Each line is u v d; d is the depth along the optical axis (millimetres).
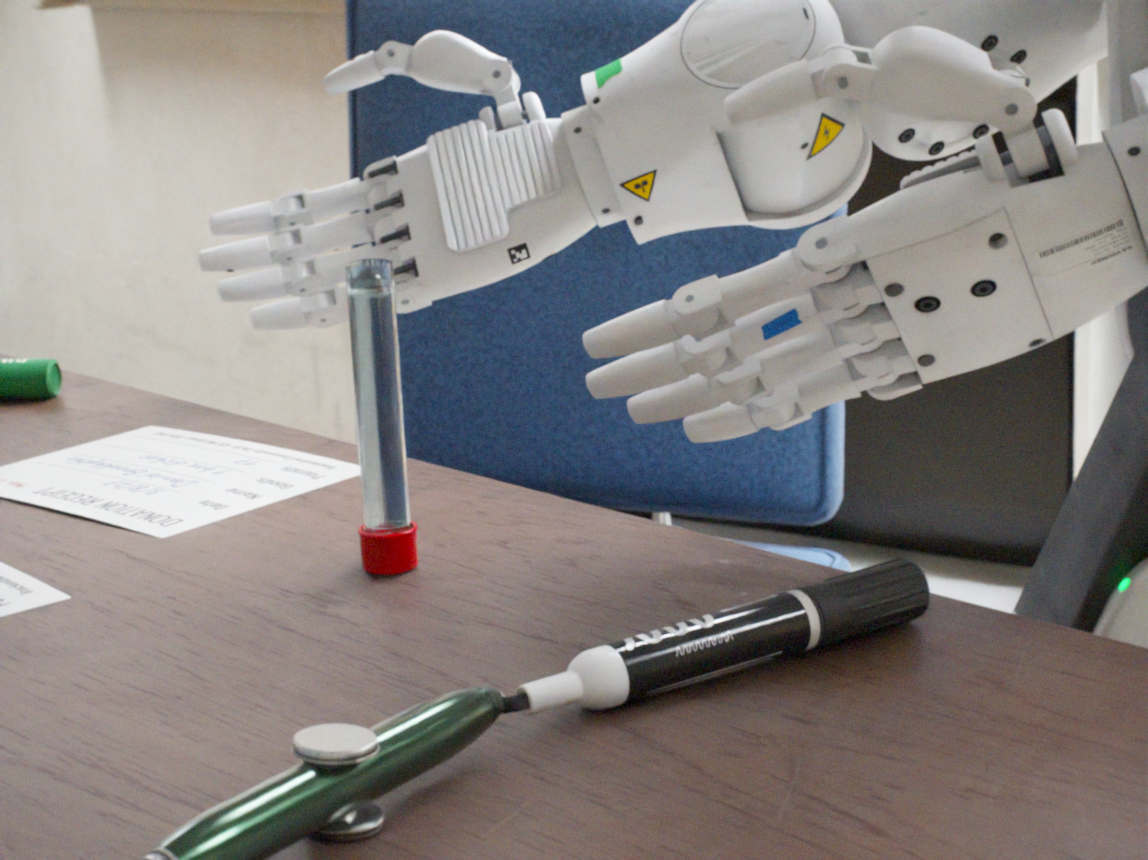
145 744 613
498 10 1746
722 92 940
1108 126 2553
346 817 550
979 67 657
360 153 1826
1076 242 681
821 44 939
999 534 2919
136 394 1039
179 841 505
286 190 3115
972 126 982
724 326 705
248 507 840
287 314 993
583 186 978
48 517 841
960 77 656
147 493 862
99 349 3598
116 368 3569
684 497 1748
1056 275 692
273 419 3258
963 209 675
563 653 668
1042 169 678
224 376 3334
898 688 627
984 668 639
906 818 542
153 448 932
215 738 615
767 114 666
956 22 934
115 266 3507
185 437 948
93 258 3553
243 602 730
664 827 544
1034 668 637
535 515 812
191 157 3280
